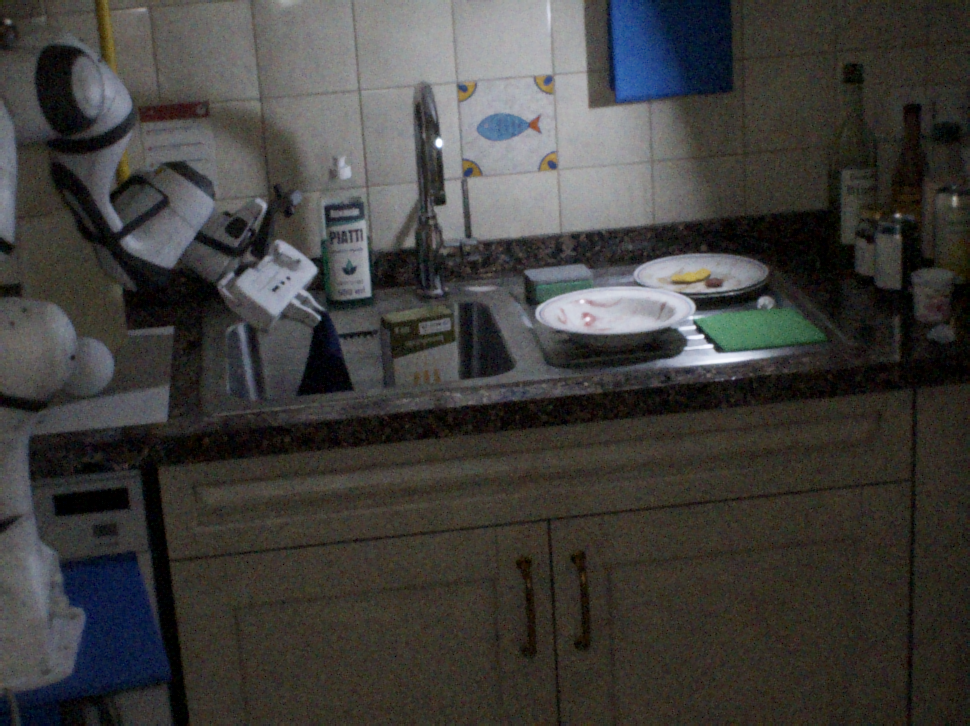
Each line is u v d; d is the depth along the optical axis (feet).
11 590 6.511
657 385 7.820
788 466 8.159
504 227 9.624
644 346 8.366
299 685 8.158
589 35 9.377
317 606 8.075
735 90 9.569
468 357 9.205
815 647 8.457
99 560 7.423
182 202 8.035
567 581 8.178
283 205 8.257
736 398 7.878
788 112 9.644
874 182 9.335
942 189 8.814
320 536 7.952
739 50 9.508
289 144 9.337
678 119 9.575
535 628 8.070
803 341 8.198
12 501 6.575
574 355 8.303
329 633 8.101
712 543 8.220
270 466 7.824
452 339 8.409
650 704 8.430
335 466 7.864
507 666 8.266
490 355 8.960
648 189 9.668
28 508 6.668
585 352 8.334
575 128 9.515
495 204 9.580
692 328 8.562
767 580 8.318
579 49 9.392
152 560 8.035
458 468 7.960
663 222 9.733
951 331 8.094
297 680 8.149
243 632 8.068
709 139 9.630
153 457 7.602
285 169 9.373
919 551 8.375
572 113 9.489
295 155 9.358
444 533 8.027
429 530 8.013
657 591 8.259
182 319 9.145
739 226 9.733
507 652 8.244
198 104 9.211
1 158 6.573
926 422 8.182
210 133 9.263
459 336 9.190
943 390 8.146
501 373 8.609
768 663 8.449
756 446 8.108
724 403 7.878
